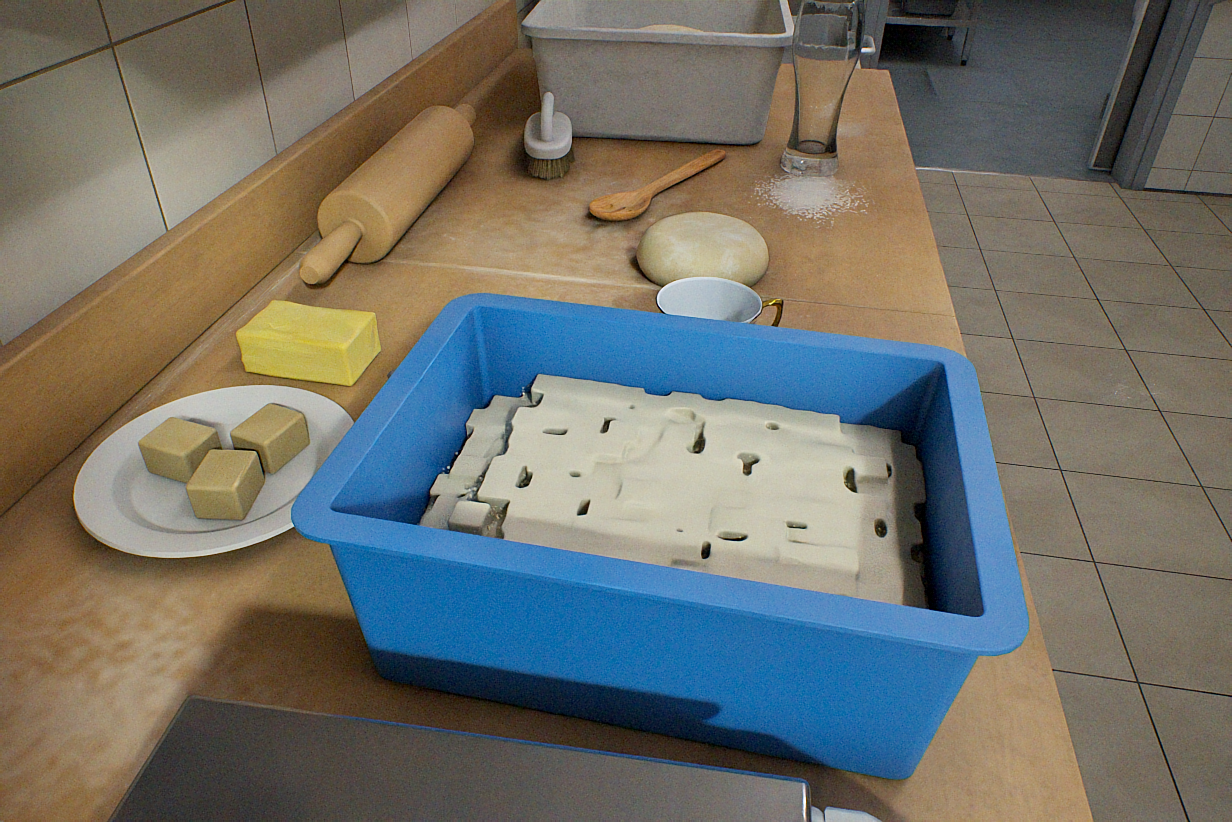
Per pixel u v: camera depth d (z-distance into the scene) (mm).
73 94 664
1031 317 2642
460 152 1075
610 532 476
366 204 876
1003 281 2831
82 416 664
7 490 603
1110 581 1768
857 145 1243
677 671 429
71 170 670
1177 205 3367
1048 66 5011
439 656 466
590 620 419
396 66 1222
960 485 447
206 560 572
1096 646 1634
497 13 1520
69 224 675
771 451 540
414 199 943
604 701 459
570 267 921
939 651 380
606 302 861
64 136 660
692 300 748
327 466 445
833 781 451
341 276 898
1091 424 2203
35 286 649
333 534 405
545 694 467
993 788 449
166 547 556
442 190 1088
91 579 557
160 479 626
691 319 571
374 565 429
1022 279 2845
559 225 1007
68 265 678
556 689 462
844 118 1342
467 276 901
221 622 530
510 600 423
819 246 971
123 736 467
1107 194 3448
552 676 455
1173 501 1969
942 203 3352
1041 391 2320
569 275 906
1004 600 378
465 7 1460
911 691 401
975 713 485
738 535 481
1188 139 3355
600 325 573
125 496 607
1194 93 3262
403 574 428
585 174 1138
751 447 540
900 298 875
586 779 354
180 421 632
